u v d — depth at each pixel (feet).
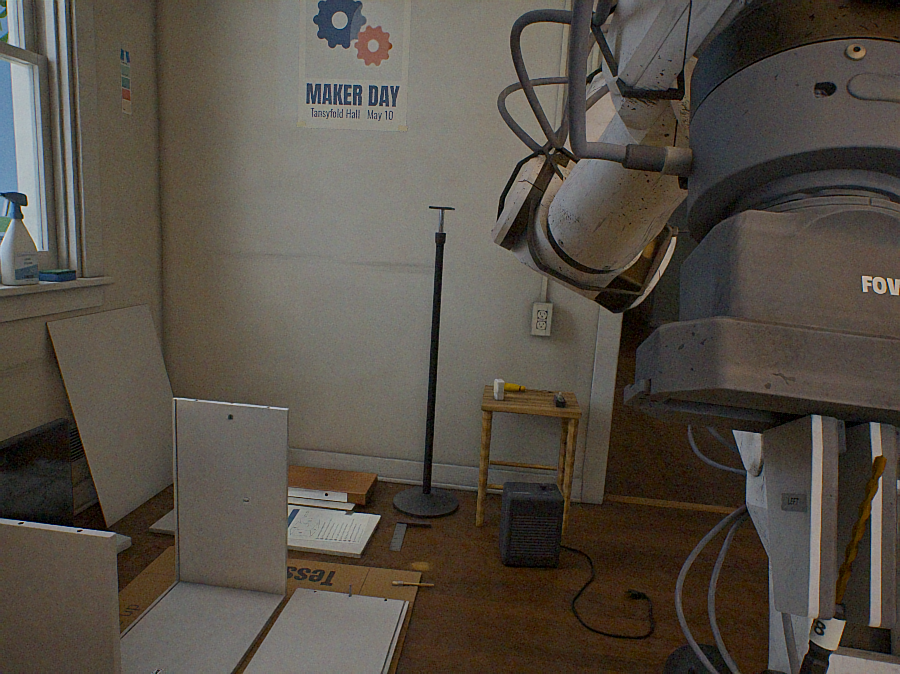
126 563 6.232
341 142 7.941
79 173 6.840
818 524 0.631
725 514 8.160
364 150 7.919
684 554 7.060
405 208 7.974
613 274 1.519
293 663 4.864
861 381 0.626
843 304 0.659
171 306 8.623
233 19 7.861
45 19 6.531
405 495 8.002
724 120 0.753
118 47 7.332
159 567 6.155
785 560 0.669
